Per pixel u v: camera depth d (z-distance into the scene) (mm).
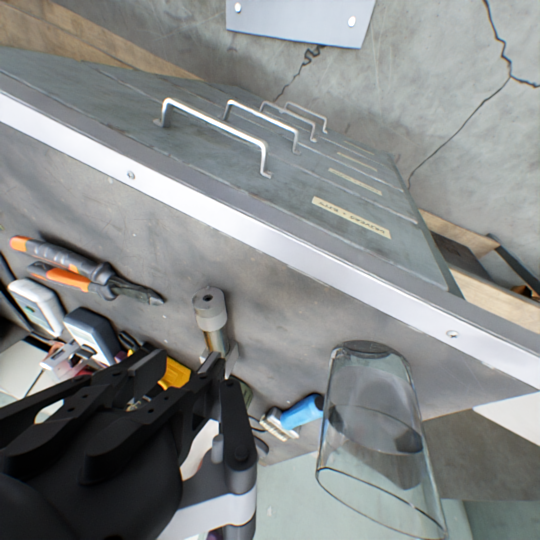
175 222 196
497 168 782
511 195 812
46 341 595
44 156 203
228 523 76
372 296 170
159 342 368
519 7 601
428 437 658
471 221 894
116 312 356
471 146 770
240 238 181
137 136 231
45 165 209
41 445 78
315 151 456
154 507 67
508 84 676
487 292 540
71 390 123
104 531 61
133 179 181
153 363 162
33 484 74
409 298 160
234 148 302
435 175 846
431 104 743
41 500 51
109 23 931
